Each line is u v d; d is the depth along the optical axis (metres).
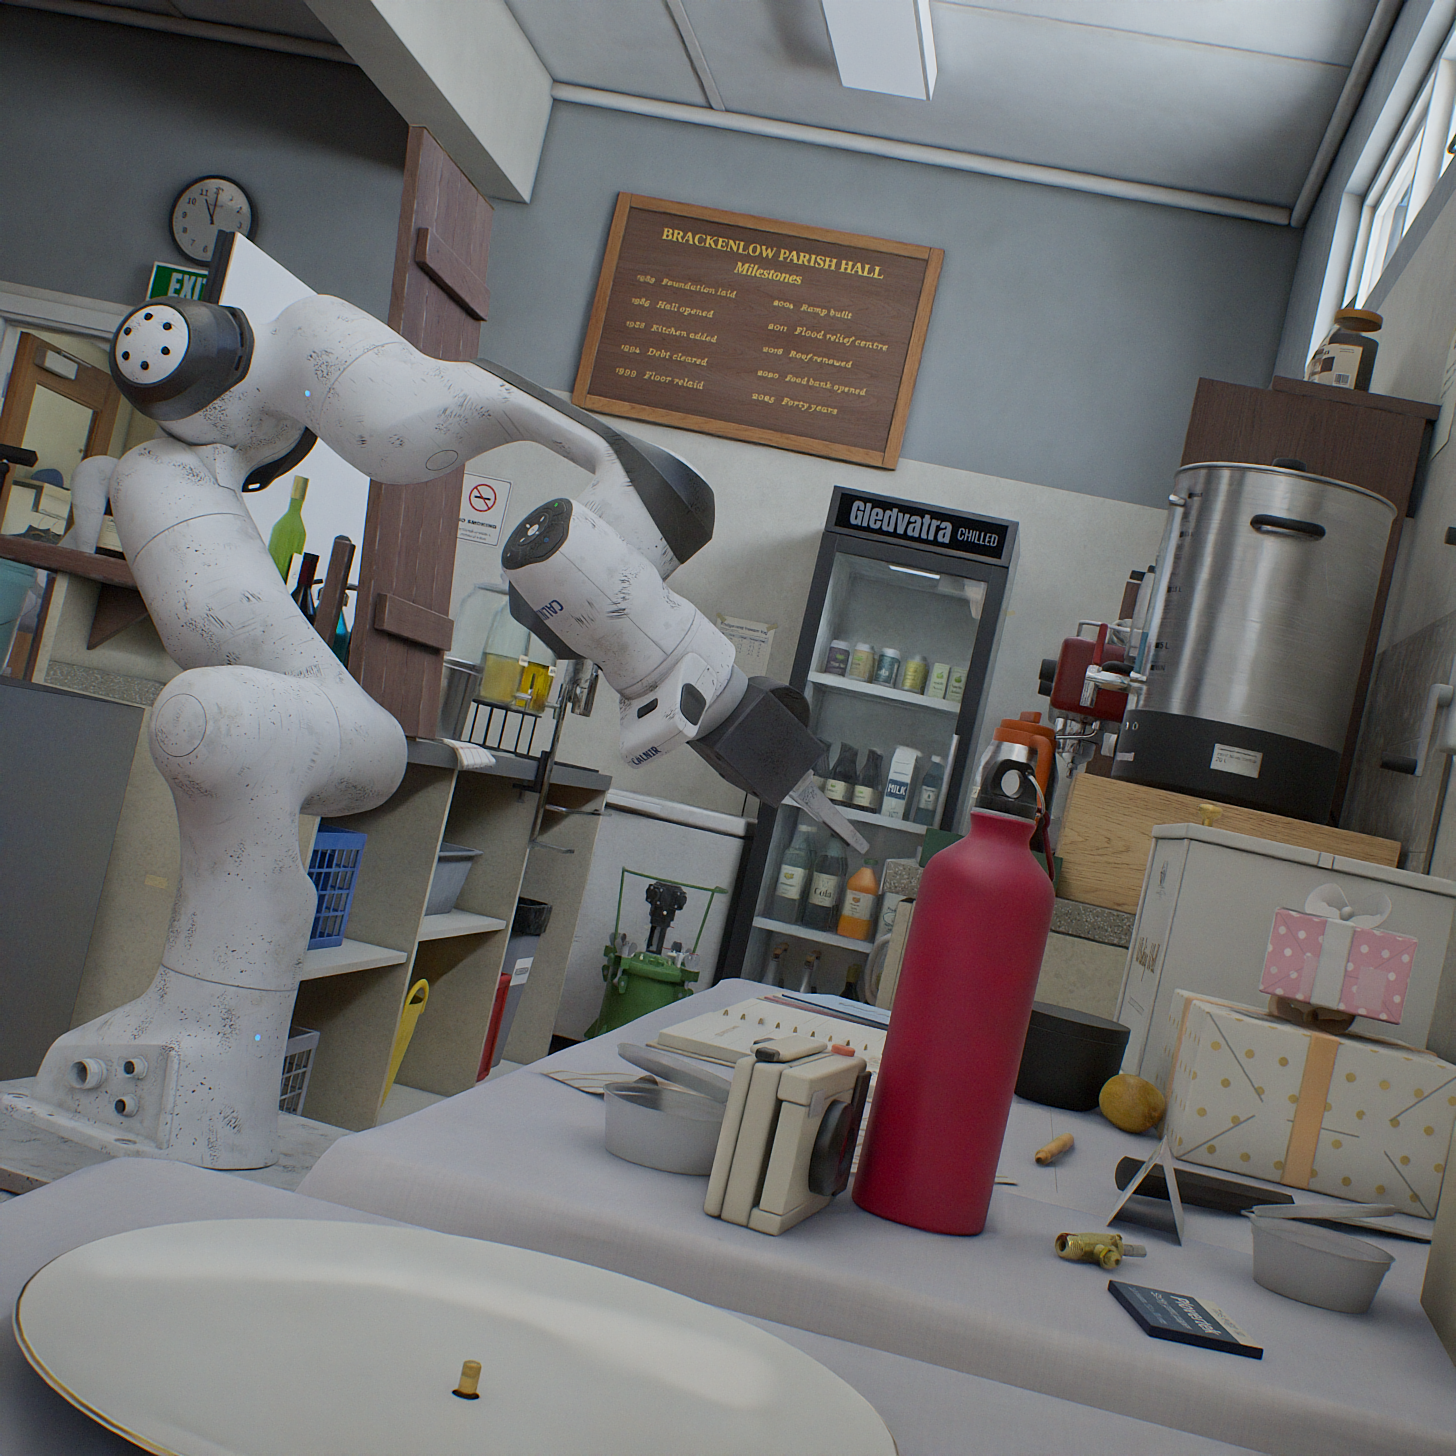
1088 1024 1.574
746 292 6.712
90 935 2.981
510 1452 0.540
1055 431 6.555
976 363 6.607
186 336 1.520
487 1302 0.671
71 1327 0.542
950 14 5.536
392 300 3.124
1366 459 2.841
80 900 2.929
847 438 6.629
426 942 4.429
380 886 3.750
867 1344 0.846
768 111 6.658
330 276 6.950
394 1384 0.574
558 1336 0.656
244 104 7.040
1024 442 6.567
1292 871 1.691
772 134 6.720
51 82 7.151
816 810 1.477
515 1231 0.871
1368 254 5.194
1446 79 4.265
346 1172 0.883
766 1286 0.856
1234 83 5.569
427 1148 0.920
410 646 3.307
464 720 4.316
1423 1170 1.432
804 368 6.666
